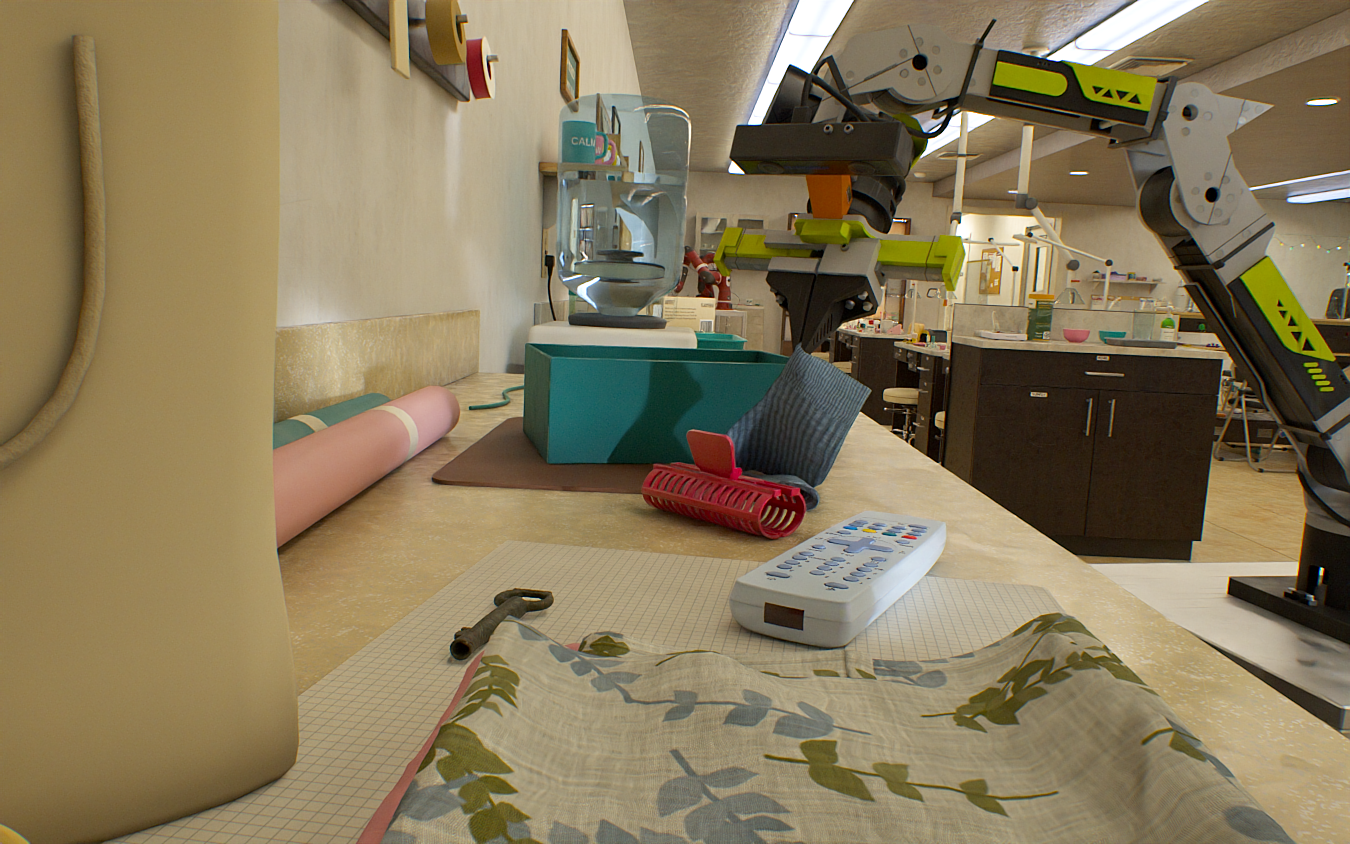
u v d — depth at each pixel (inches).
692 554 22.11
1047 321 166.85
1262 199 460.83
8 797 9.37
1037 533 25.77
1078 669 11.89
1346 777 12.81
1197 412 163.86
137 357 9.64
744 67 242.43
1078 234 462.99
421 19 45.47
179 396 9.98
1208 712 14.69
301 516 20.75
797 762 10.59
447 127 55.18
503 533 23.16
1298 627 31.91
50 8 8.80
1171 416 163.95
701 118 317.03
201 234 9.90
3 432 8.97
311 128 35.15
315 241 36.03
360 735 12.64
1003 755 11.26
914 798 10.13
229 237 10.10
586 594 18.85
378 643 15.83
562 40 102.08
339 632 16.27
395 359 44.50
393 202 45.53
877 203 28.87
